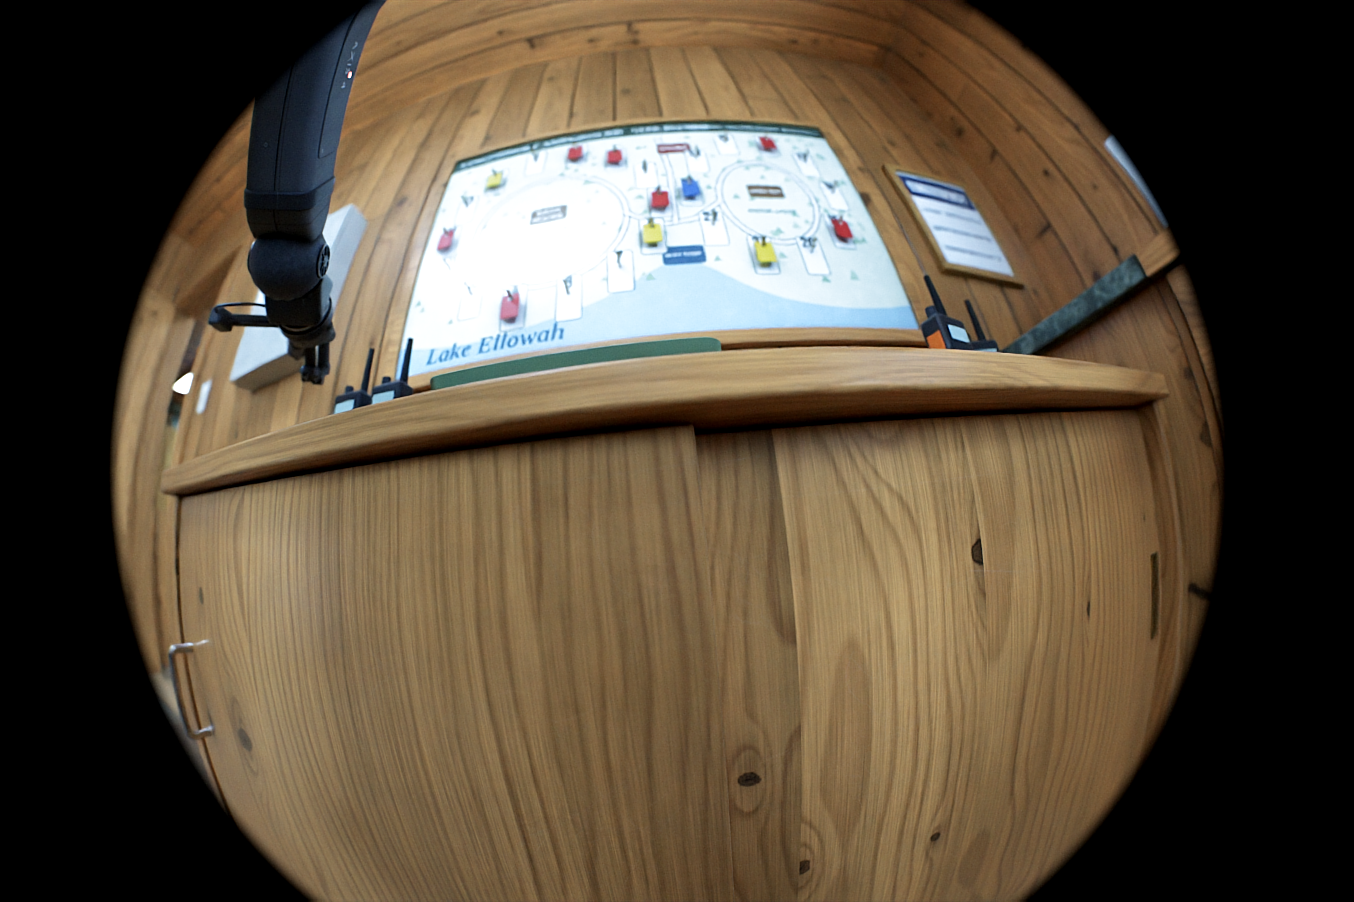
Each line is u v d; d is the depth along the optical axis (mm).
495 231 700
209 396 680
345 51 87
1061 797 151
